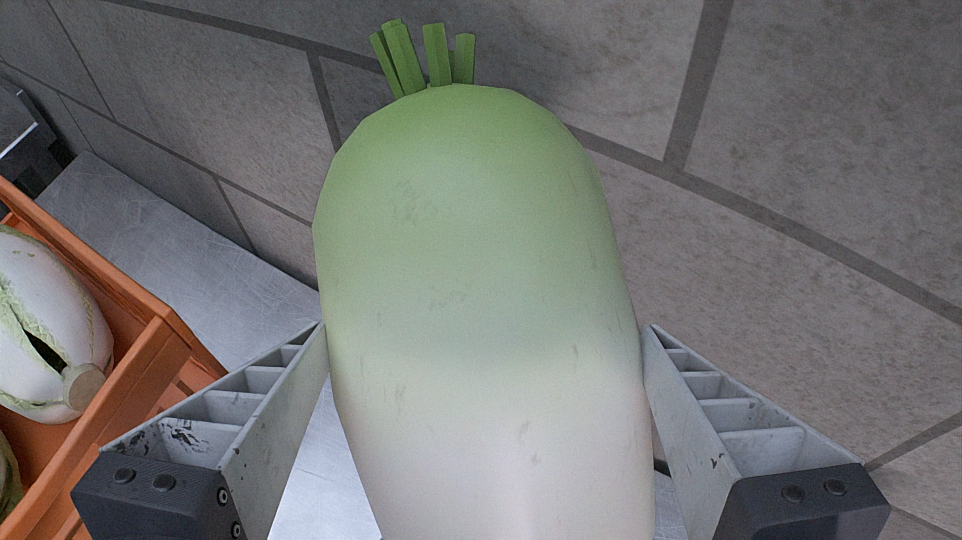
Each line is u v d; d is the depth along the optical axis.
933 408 0.232
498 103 0.144
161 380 0.384
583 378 0.138
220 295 0.564
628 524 0.152
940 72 0.131
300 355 0.138
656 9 0.177
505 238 0.133
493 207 0.132
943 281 0.181
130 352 0.352
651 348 0.147
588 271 0.141
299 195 0.446
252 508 0.102
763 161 0.199
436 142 0.136
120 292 0.422
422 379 0.136
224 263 0.586
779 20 0.154
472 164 0.133
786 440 0.102
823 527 0.078
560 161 0.142
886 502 0.077
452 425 0.135
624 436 0.147
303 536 0.432
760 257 0.236
